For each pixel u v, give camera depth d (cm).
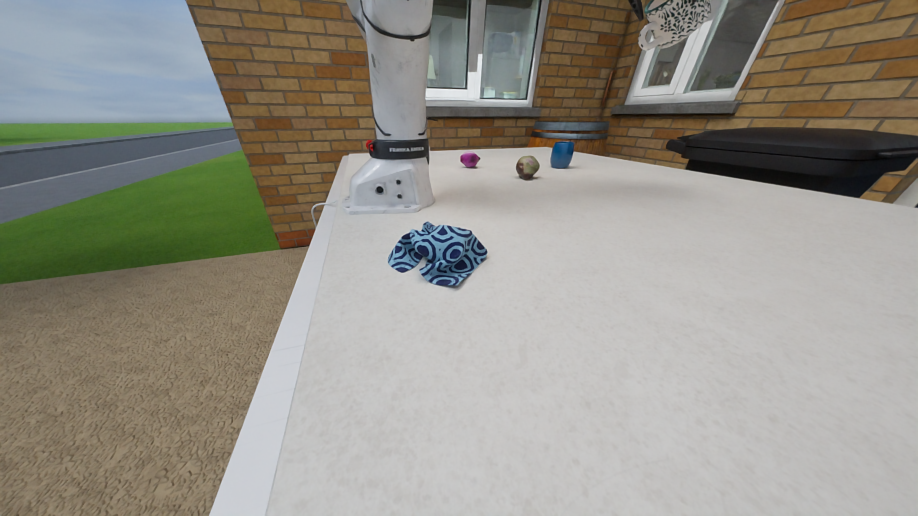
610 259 36.7
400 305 27.7
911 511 13.3
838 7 119.0
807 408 18.0
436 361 21.4
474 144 217.4
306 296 29.6
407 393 18.9
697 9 47.8
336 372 20.5
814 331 24.4
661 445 16.0
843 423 17.1
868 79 114.9
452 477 14.5
